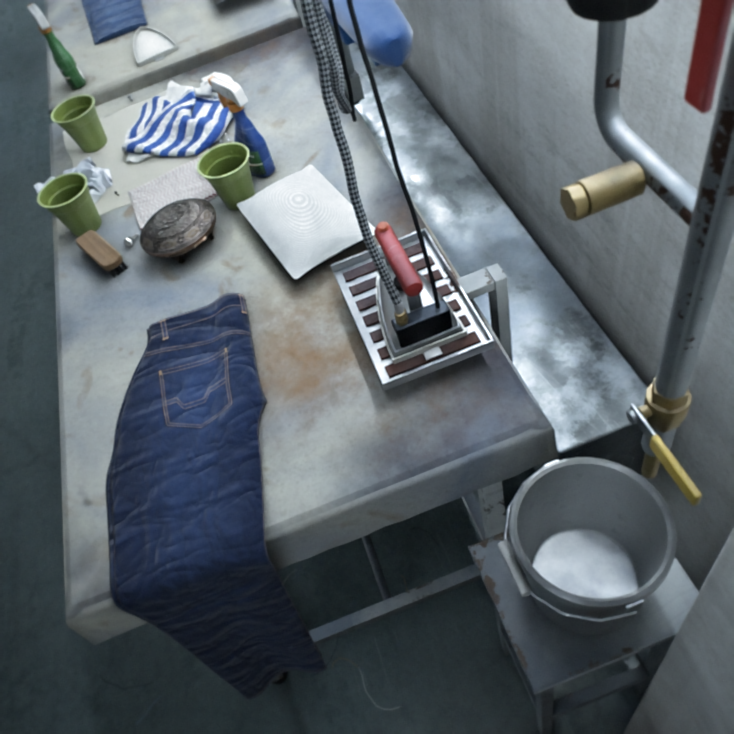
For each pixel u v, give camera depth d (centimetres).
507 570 115.1
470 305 112.6
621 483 100.5
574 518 113.3
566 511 111.4
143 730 172.5
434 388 112.4
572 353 145.3
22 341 271.2
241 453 111.6
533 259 163.7
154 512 108.4
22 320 278.9
